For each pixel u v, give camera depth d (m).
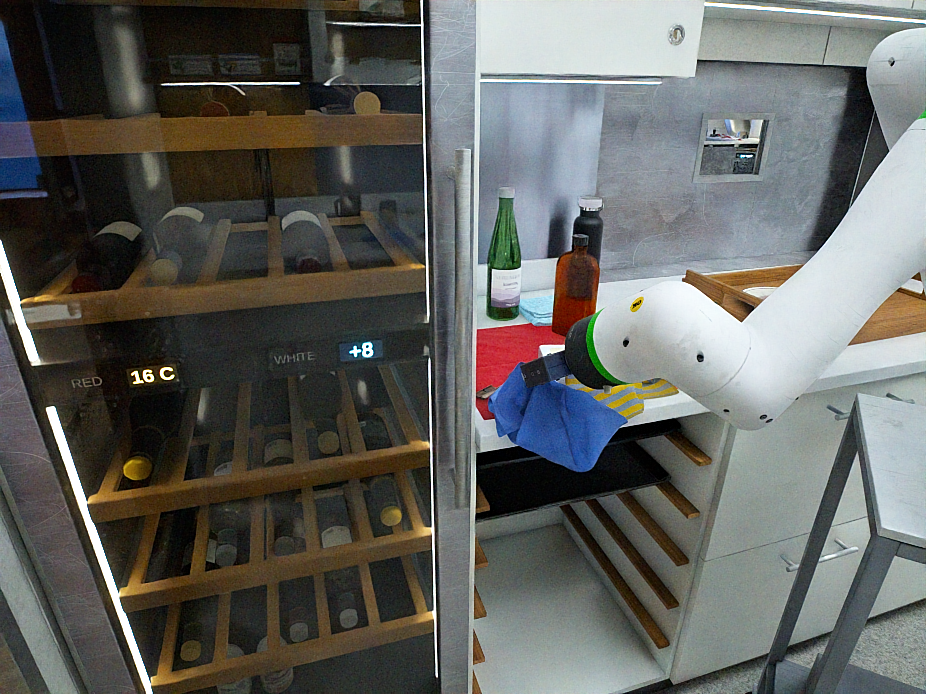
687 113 1.550
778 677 1.252
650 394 0.983
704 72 1.517
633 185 1.588
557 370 0.780
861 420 0.951
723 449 1.104
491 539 1.792
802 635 1.453
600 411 0.911
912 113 0.709
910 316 1.206
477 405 0.949
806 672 1.262
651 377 0.682
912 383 1.169
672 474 1.254
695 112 1.555
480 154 1.315
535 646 1.444
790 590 1.346
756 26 1.395
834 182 1.792
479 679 1.361
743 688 1.459
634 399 0.932
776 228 1.796
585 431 0.905
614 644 1.448
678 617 1.292
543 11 0.926
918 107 0.666
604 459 1.334
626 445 1.383
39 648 0.769
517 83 1.275
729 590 1.268
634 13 0.969
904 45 0.688
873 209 0.599
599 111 1.357
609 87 1.457
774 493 1.174
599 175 1.546
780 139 1.670
